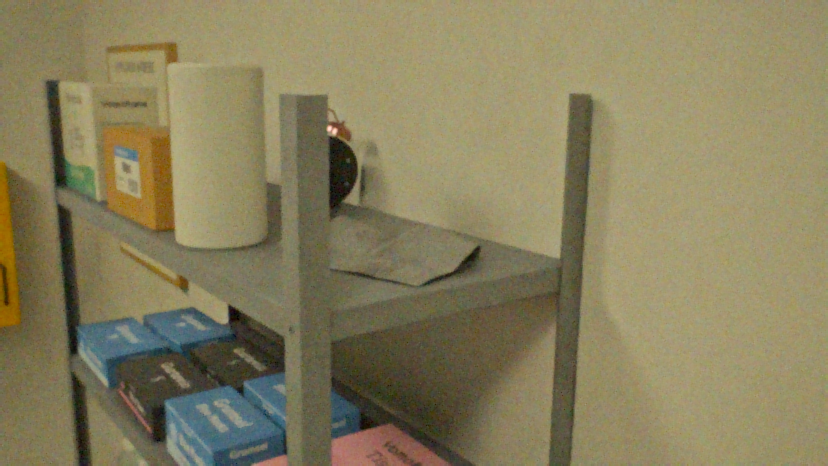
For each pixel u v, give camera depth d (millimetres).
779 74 718
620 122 869
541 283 894
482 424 1131
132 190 1130
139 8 2131
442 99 1118
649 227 854
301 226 686
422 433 1225
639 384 890
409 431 1231
